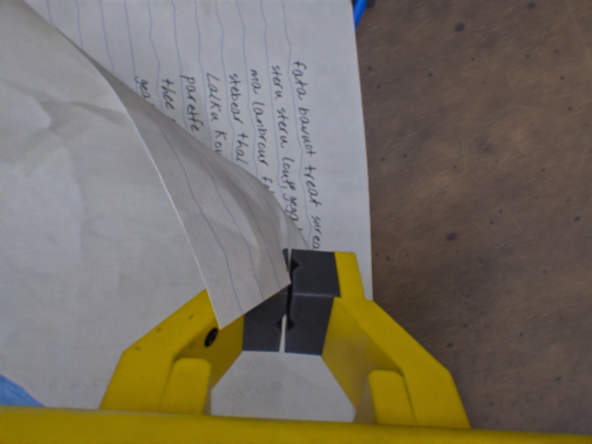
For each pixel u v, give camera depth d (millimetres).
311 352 89
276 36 146
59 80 82
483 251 170
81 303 122
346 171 148
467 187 166
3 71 82
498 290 173
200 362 62
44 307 120
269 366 129
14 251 112
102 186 110
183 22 147
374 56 157
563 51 164
